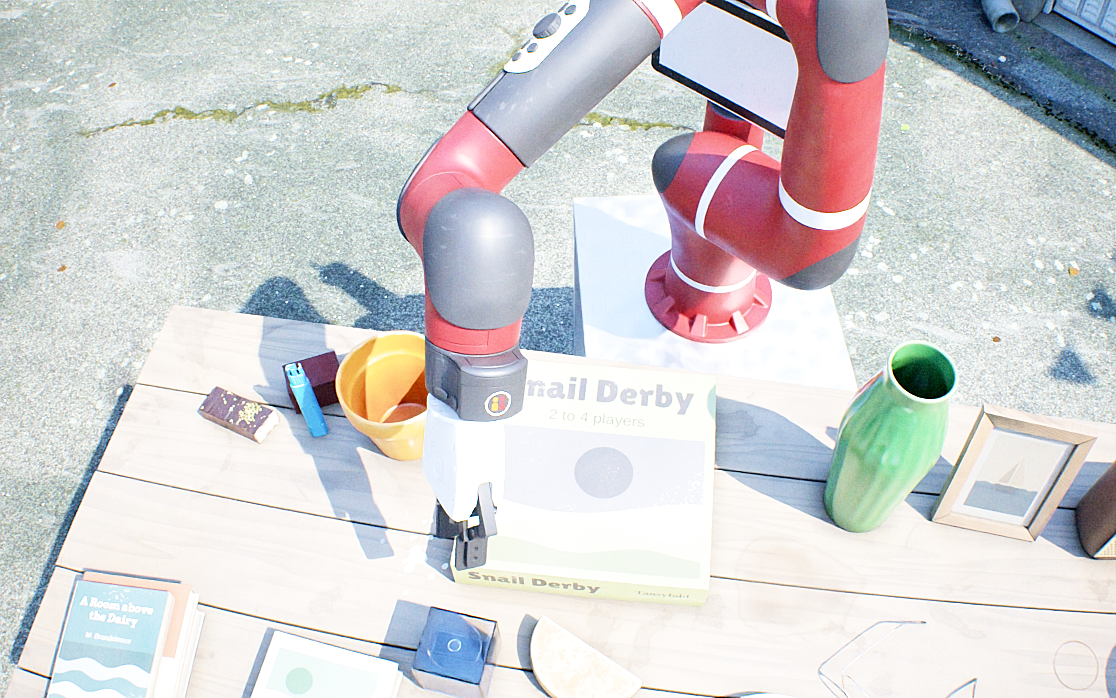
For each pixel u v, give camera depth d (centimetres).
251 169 265.7
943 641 103.2
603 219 161.9
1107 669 98.9
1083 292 229.9
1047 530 111.0
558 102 85.9
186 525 115.6
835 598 107.5
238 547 113.7
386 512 116.5
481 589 110.0
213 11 320.8
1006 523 109.7
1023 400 210.0
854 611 106.3
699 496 109.7
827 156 91.9
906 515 113.6
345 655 101.7
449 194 78.4
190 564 112.3
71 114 288.7
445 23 306.6
